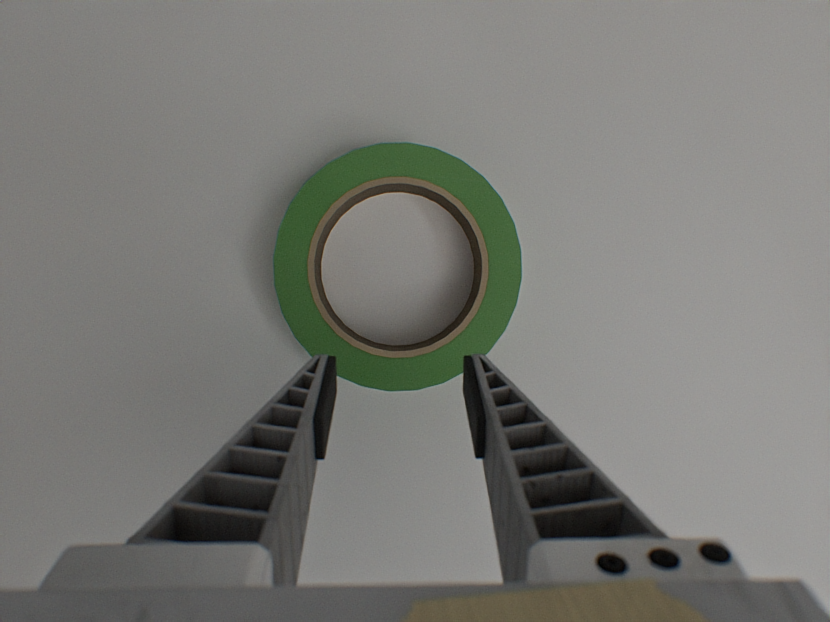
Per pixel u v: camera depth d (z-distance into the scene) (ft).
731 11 0.895
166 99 0.870
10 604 0.227
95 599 0.229
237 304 0.884
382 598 0.231
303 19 0.873
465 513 0.908
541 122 0.890
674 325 0.909
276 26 0.872
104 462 0.886
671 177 0.900
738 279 0.910
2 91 0.861
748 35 0.897
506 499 0.388
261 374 0.889
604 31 0.889
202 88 0.871
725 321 0.912
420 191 0.850
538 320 0.901
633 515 0.343
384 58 0.879
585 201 0.897
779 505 0.925
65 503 0.886
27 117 0.864
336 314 0.890
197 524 0.347
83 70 0.864
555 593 0.232
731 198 0.905
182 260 0.879
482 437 0.482
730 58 0.897
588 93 0.891
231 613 0.224
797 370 0.918
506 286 0.818
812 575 0.931
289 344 0.889
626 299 0.905
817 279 0.914
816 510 0.928
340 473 0.899
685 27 0.893
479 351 0.820
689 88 0.897
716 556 0.289
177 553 0.290
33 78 0.862
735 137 0.902
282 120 0.877
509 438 0.437
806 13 0.899
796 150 0.906
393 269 0.891
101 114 0.867
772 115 0.903
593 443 0.911
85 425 0.883
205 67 0.870
